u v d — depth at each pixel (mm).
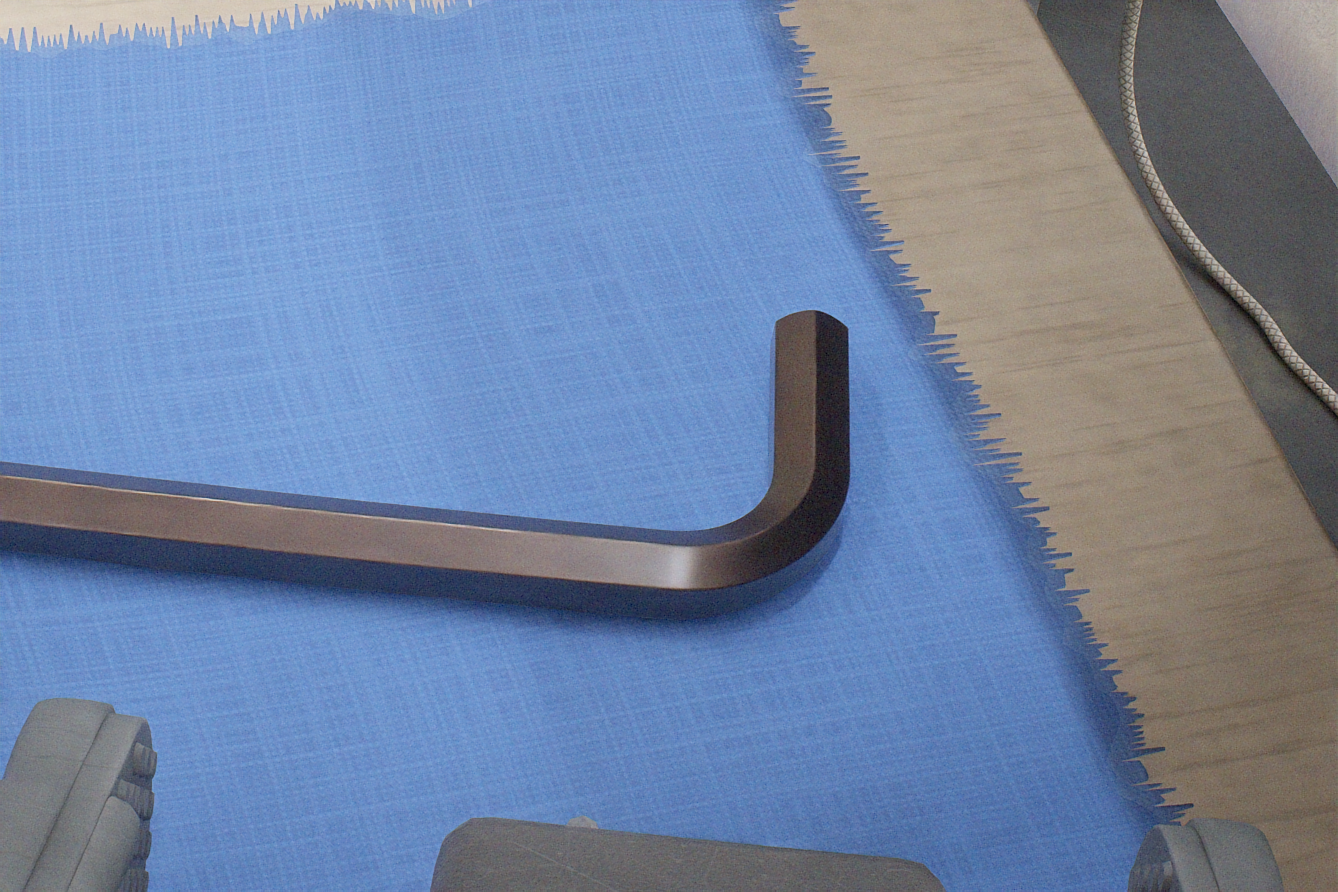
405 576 382
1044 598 395
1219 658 389
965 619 391
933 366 426
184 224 438
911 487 408
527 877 182
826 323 416
